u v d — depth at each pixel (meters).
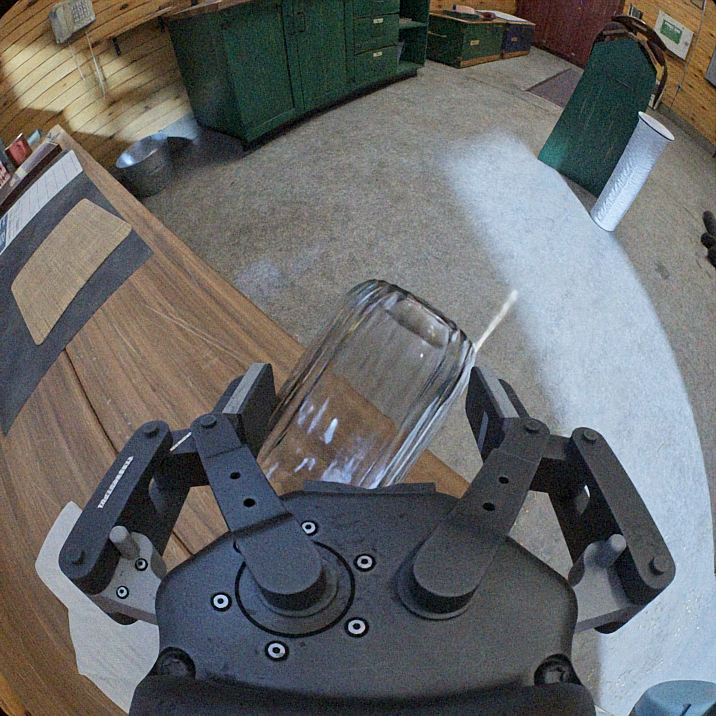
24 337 0.268
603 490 0.069
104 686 0.131
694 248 1.361
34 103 0.648
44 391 0.243
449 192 1.380
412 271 1.203
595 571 0.056
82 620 0.150
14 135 0.669
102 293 0.285
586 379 1.041
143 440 0.086
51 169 0.436
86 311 0.277
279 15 0.936
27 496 0.200
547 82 2.182
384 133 1.580
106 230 0.322
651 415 0.981
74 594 0.157
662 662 0.555
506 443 0.089
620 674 0.587
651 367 1.056
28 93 0.572
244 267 1.220
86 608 0.157
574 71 2.578
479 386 0.124
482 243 1.262
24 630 0.133
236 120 1.330
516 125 1.695
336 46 1.298
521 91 1.983
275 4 0.864
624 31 0.569
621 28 0.629
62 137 0.518
